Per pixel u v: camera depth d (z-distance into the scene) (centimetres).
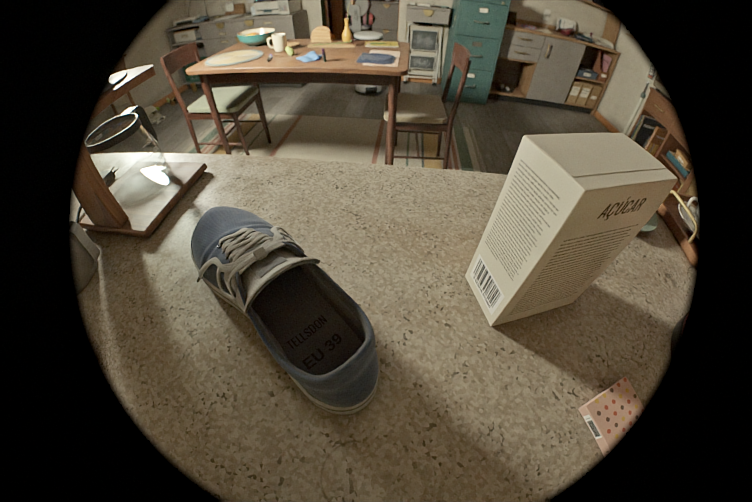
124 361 21.9
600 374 22.9
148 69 28.6
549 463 18.2
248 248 21.5
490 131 248.1
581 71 267.3
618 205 16.1
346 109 270.4
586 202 14.9
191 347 23.8
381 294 28.6
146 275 28.9
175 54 151.9
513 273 21.7
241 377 22.4
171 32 267.4
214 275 23.9
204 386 21.5
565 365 23.7
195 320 25.7
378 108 274.1
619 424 18.5
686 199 41.3
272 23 258.0
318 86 316.2
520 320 27.0
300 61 133.9
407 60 138.7
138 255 30.8
